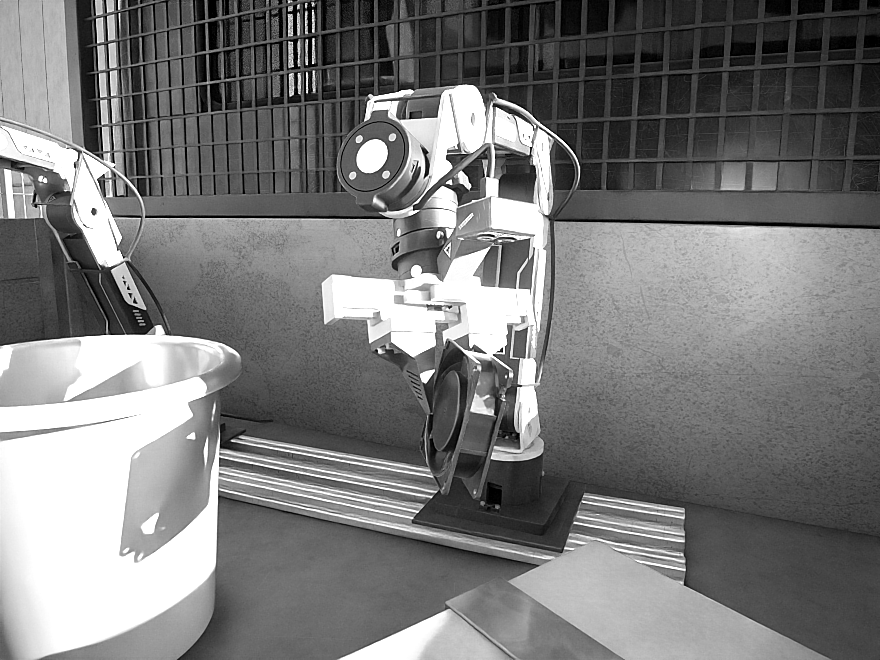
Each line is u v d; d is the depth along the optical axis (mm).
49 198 789
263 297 1161
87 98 1361
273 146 1159
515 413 716
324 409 1139
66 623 455
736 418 826
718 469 847
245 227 1154
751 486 831
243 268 1172
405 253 475
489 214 399
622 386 889
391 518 768
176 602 515
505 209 405
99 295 860
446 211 486
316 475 880
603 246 869
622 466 908
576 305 900
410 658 328
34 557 435
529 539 696
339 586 660
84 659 468
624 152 948
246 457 945
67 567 445
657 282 844
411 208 461
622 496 891
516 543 695
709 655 330
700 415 847
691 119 835
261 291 1161
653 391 870
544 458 961
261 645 562
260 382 1200
